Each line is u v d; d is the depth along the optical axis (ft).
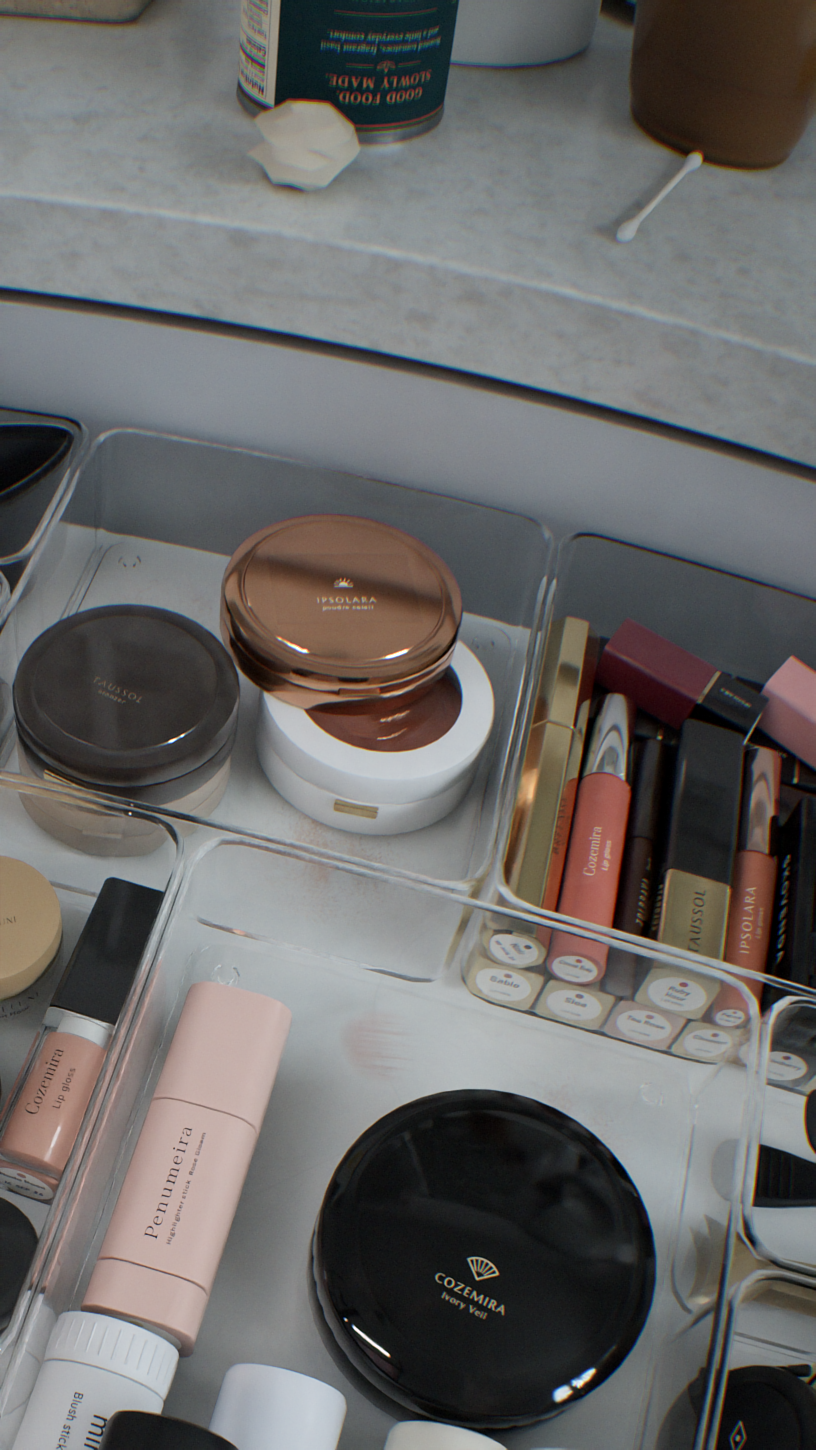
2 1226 1.082
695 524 1.244
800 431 1.095
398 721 1.320
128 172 1.155
